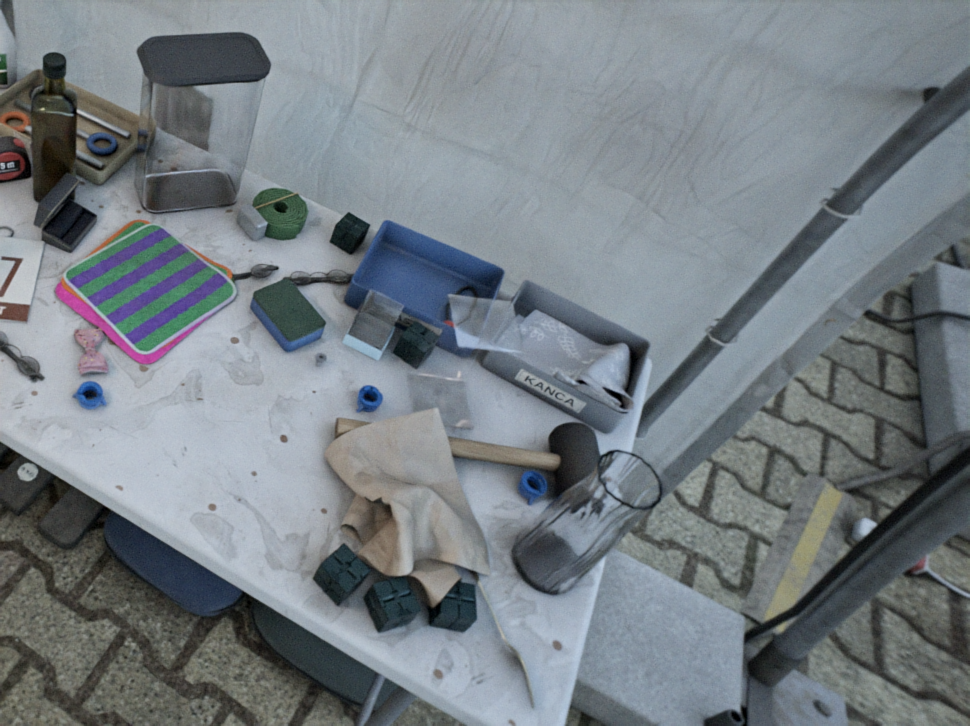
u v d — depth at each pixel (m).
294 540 0.979
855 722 1.676
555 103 1.257
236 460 1.039
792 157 1.129
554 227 1.375
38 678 1.524
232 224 1.318
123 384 1.092
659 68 1.152
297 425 1.085
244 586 0.960
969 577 1.927
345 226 1.289
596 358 1.194
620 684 1.539
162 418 1.065
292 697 1.558
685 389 1.363
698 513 1.938
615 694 1.526
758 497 1.990
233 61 1.163
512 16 1.210
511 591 0.971
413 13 1.286
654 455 1.566
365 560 0.969
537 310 1.265
